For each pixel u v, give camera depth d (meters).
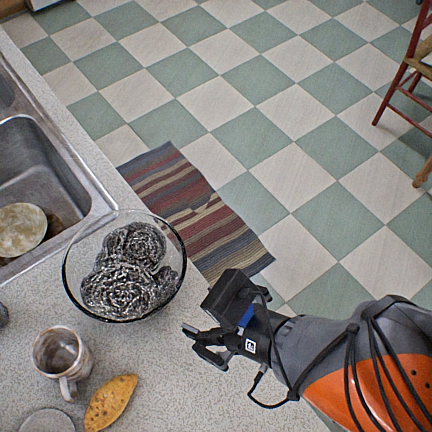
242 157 2.146
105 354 0.765
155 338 0.780
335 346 0.484
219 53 2.534
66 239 0.875
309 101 2.346
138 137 2.205
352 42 2.604
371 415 0.409
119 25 2.662
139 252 0.745
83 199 1.024
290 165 2.124
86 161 0.979
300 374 0.510
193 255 1.871
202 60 2.502
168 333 0.785
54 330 0.699
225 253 1.877
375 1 2.825
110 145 2.177
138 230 0.752
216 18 2.703
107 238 0.761
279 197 2.030
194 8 2.755
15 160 1.138
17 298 0.815
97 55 2.519
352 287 1.808
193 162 2.128
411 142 2.209
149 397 0.729
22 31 2.633
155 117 2.275
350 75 2.455
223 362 0.599
